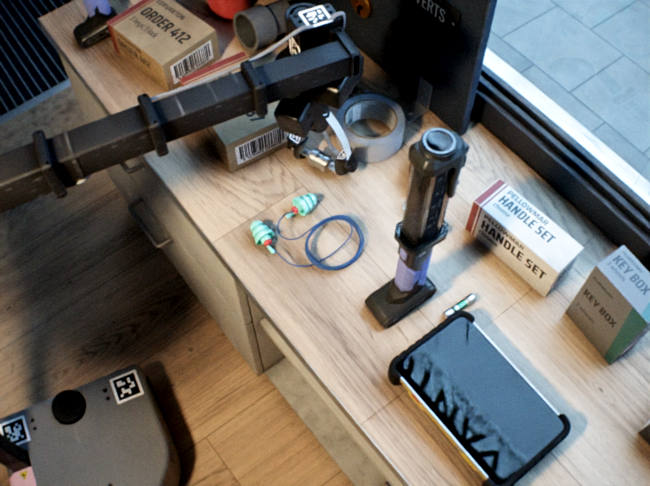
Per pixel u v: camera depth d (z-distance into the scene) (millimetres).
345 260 1025
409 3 1042
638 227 988
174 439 1527
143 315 1690
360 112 1152
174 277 1745
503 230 974
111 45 1274
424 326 969
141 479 1323
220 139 1060
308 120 910
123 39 1199
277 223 1060
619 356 918
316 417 1454
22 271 1755
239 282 1023
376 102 1132
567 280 1005
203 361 1627
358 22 1201
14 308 1698
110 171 1712
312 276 1012
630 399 906
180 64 1177
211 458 1504
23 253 1784
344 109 1120
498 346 951
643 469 854
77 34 1262
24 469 1326
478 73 1023
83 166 697
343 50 759
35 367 1614
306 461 1501
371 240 1043
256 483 1475
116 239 1805
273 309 984
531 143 1081
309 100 892
